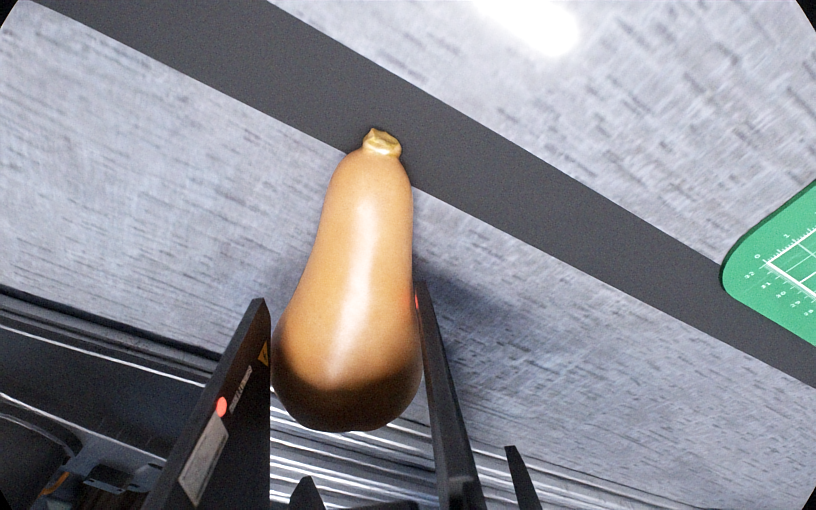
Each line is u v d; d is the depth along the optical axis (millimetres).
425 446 236
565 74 112
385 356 120
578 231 147
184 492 74
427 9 103
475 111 120
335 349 116
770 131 120
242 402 103
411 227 123
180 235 156
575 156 128
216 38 109
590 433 251
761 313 170
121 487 226
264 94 118
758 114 117
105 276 172
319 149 130
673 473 286
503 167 131
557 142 125
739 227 144
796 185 132
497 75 113
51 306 187
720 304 170
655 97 115
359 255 112
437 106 119
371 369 119
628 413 233
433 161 131
